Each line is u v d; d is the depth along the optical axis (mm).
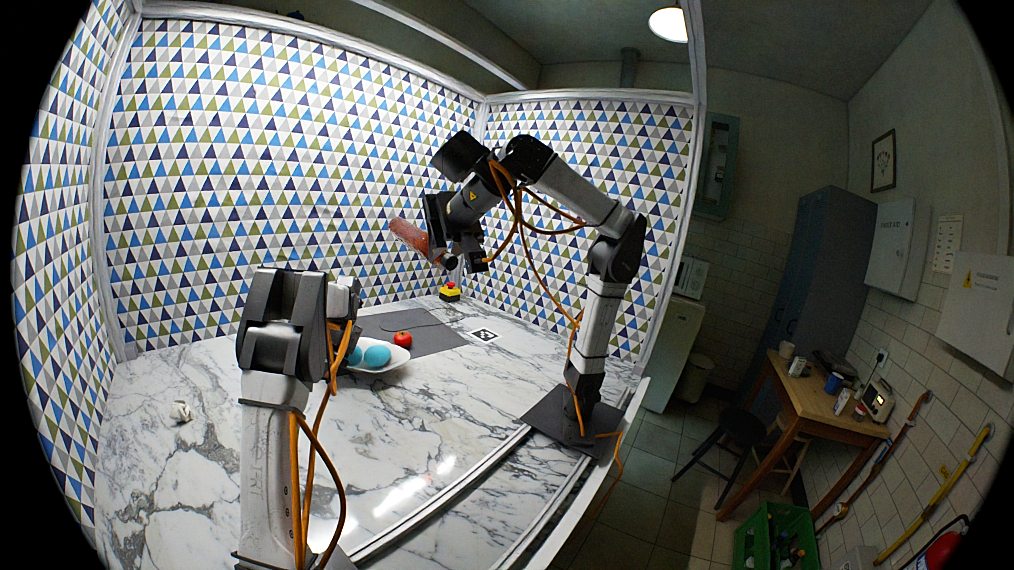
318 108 631
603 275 486
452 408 602
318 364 243
